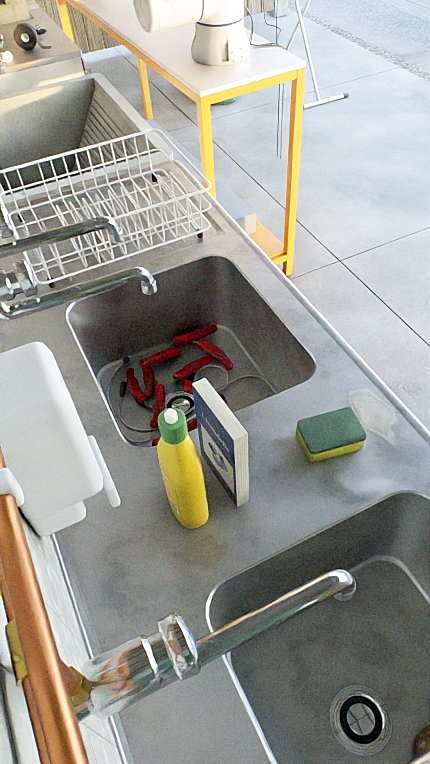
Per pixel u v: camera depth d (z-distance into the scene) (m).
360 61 3.997
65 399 0.499
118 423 1.178
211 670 0.682
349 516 0.806
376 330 2.255
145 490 0.848
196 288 1.264
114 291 1.170
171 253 1.226
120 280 0.794
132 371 1.258
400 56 4.030
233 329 1.331
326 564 0.890
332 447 0.843
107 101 1.868
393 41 4.218
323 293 2.416
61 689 0.239
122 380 1.262
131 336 1.270
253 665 0.867
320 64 4.000
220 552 0.778
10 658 0.308
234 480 0.765
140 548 0.788
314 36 4.355
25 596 0.263
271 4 4.594
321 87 3.752
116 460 0.886
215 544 0.786
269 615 0.479
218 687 0.670
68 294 0.772
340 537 0.841
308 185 2.978
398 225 2.705
